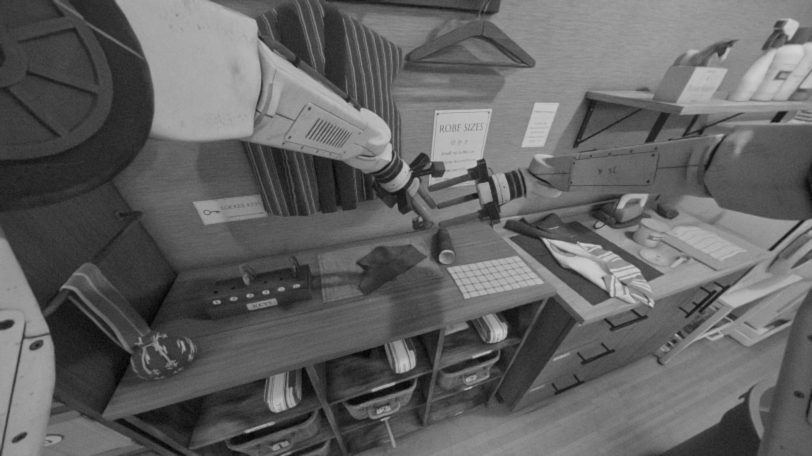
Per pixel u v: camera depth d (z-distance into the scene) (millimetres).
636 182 364
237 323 640
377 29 601
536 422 1248
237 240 793
